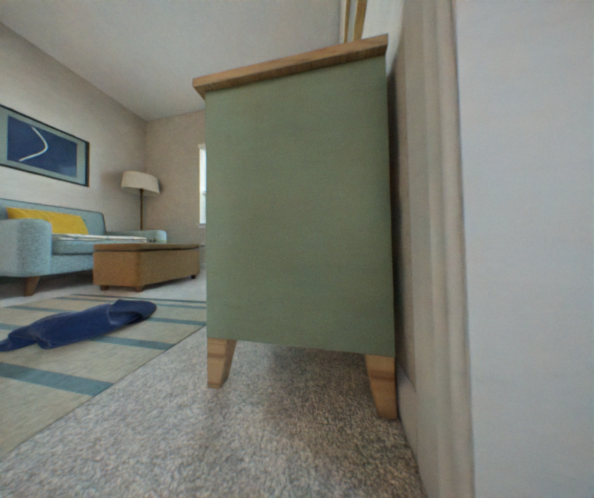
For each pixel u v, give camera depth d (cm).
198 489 18.1
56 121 151.1
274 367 36.1
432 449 16.6
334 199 27.1
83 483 18.6
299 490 17.9
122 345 44.2
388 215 25.6
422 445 18.3
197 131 210.7
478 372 13.5
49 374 34.3
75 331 43.7
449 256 14.6
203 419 25.4
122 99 193.1
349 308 26.4
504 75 13.6
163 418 25.6
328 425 24.3
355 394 29.4
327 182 27.4
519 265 13.1
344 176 26.9
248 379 32.9
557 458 12.5
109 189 186.6
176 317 61.5
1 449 21.5
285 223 28.6
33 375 34.1
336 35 136.3
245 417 25.6
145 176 193.8
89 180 169.4
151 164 223.3
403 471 19.3
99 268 100.3
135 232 162.1
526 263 13.1
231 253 30.4
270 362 37.7
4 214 118.2
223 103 31.3
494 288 13.4
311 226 27.8
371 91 26.4
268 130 29.5
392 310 25.2
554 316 12.7
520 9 13.4
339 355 39.8
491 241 13.5
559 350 12.6
